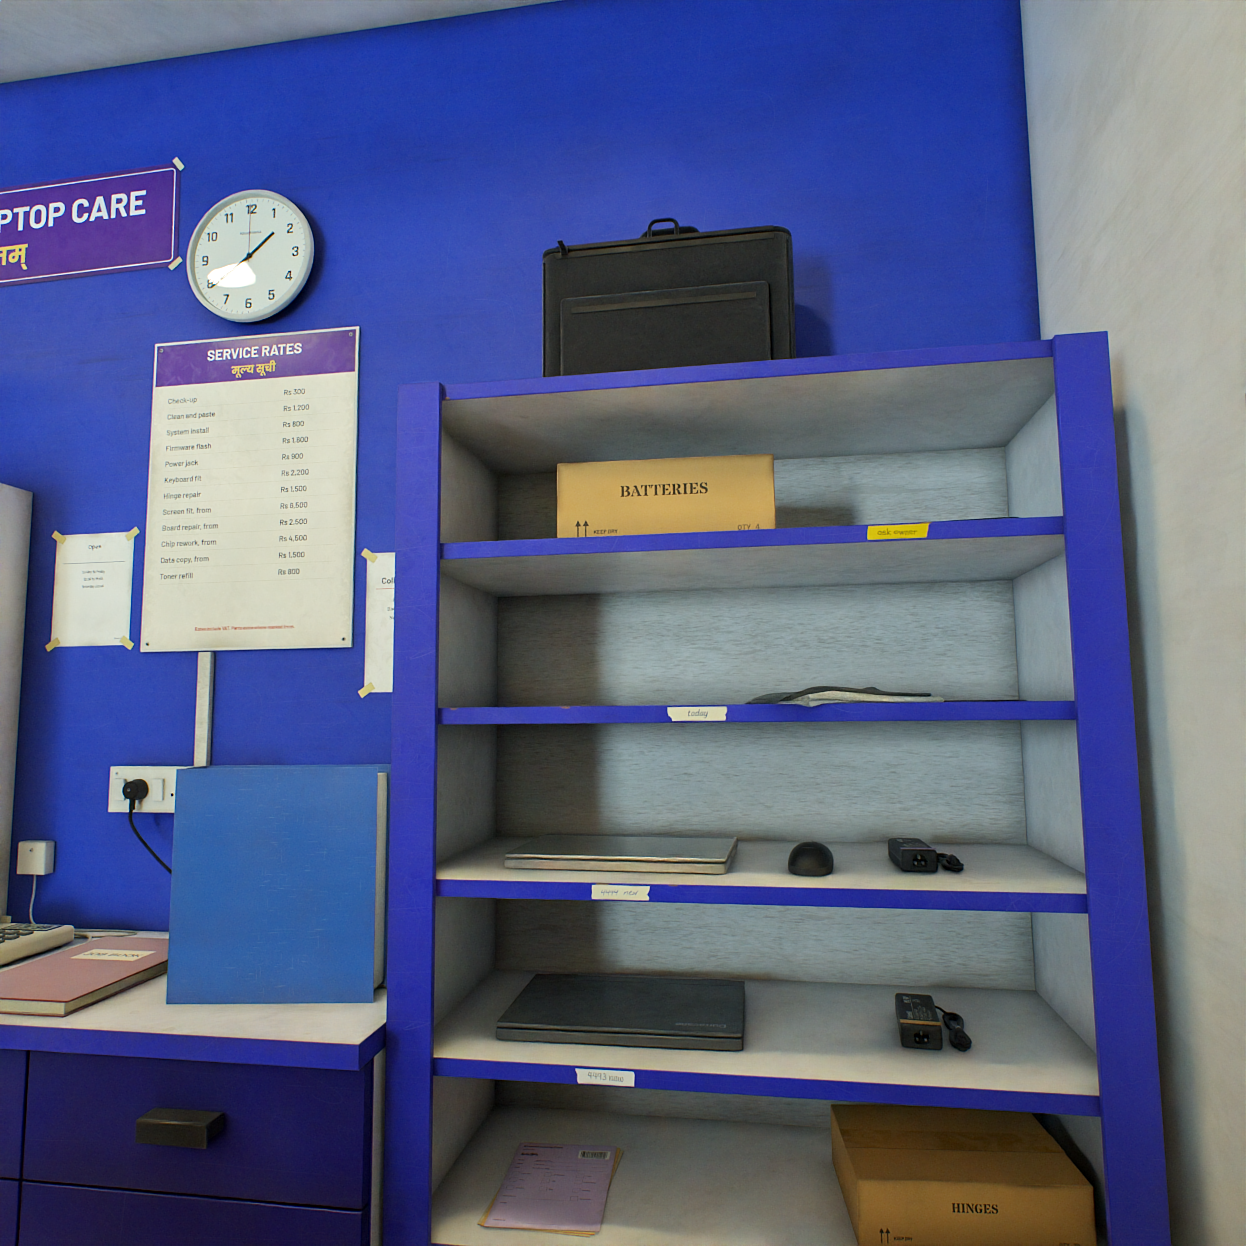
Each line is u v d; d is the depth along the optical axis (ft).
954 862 3.603
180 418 5.380
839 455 4.651
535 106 5.216
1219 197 2.788
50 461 5.530
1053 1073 3.282
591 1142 4.212
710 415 4.003
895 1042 3.603
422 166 5.301
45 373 5.603
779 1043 3.605
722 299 4.271
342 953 3.794
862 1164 3.495
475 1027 3.823
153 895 5.110
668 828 4.621
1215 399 2.844
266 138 5.506
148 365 5.481
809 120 4.922
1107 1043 3.058
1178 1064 3.231
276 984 3.783
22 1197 3.538
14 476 5.563
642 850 3.835
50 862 5.210
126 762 5.226
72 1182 3.508
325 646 5.067
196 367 5.398
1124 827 3.119
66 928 4.750
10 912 5.254
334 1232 3.312
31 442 5.568
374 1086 3.418
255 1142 3.399
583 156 5.131
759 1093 3.273
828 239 4.834
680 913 4.566
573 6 5.241
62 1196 3.509
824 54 4.947
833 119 4.899
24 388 5.618
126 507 5.404
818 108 4.920
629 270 4.426
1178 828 3.182
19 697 5.379
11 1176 3.555
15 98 5.866
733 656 4.656
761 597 4.663
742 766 4.589
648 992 4.041
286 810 3.860
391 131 5.362
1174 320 3.110
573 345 4.380
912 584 4.539
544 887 3.487
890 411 3.973
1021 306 4.623
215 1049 3.392
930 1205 3.357
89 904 5.172
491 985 4.412
